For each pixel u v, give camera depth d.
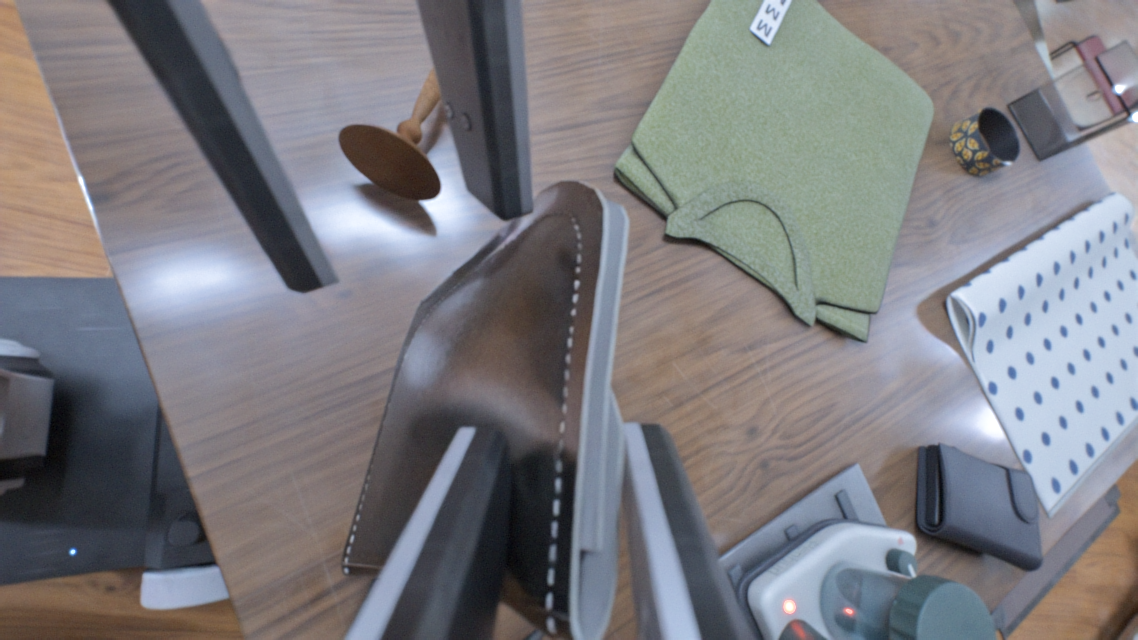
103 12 0.260
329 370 0.261
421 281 0.286
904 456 0.380
